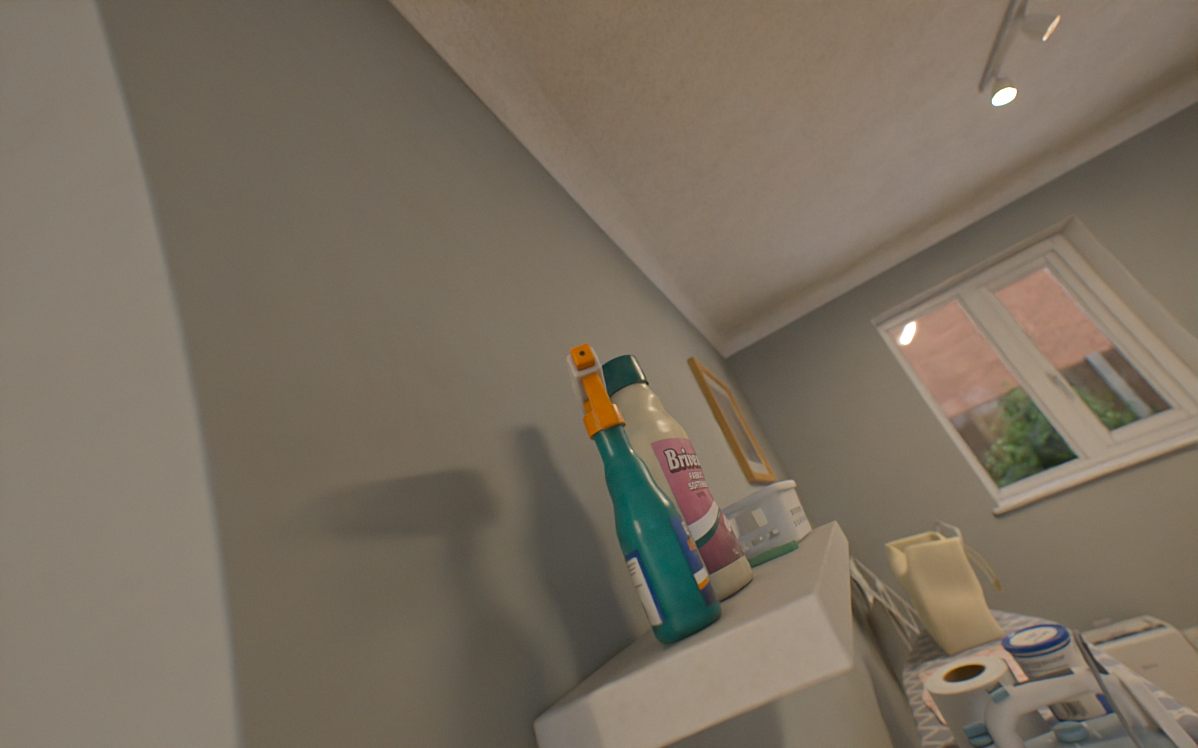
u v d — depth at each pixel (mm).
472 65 1056
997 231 2869
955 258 2907
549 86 1205
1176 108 2735
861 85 1662
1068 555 2525
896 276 2985
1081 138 2756
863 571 2764
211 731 228
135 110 336
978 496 2668
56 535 280
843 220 2431
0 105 368
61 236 328
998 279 2994
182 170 339
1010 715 892
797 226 2291
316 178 450
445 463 404
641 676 333
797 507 855
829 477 2897
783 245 2396
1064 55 2028
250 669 236
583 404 461
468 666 332
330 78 563
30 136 354
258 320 326
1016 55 1892
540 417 582
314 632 264
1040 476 2765
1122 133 2777
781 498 784
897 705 2052
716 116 1504
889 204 2490
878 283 3008
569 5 1075
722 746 586
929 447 2772
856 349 2977
